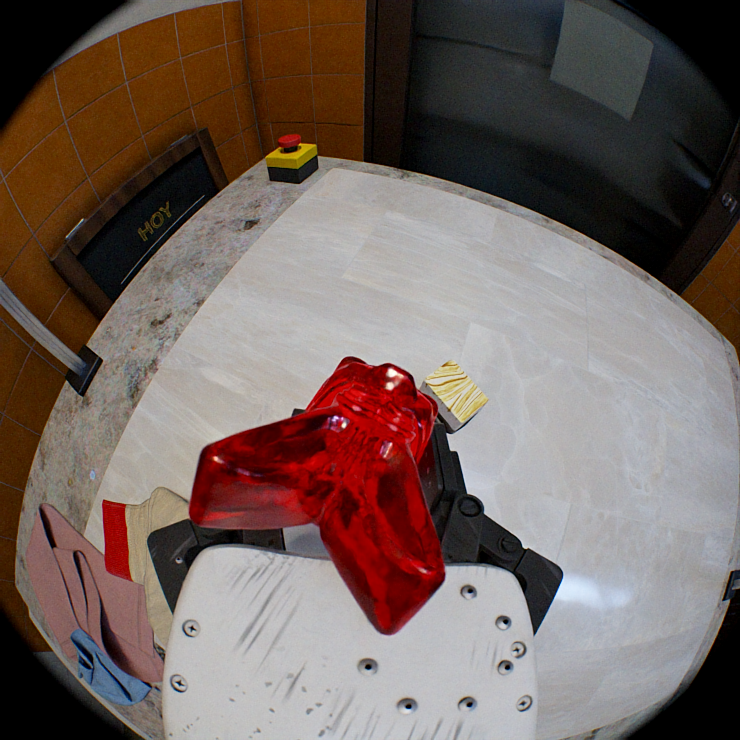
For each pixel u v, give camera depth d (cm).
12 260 20.3
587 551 22.1
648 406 29.3
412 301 34.6
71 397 27.6
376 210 42.6
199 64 34.9
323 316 33.3
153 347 31.3
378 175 48.0
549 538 23.1
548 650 17.4
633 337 34.1
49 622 10.0
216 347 31.3
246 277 36.0
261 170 50.0
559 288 37.1
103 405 27.5
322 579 6.8
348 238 39.4
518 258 39.2
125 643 14.6
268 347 31.4
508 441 27.5
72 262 32.5
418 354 31.5
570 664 15.9
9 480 24.1
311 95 54.9
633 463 26.0
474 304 34.8
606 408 29.2
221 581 6.1
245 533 8.2
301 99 56.4
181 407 28.0
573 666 15.7
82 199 31.1
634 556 21.0
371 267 36.9
